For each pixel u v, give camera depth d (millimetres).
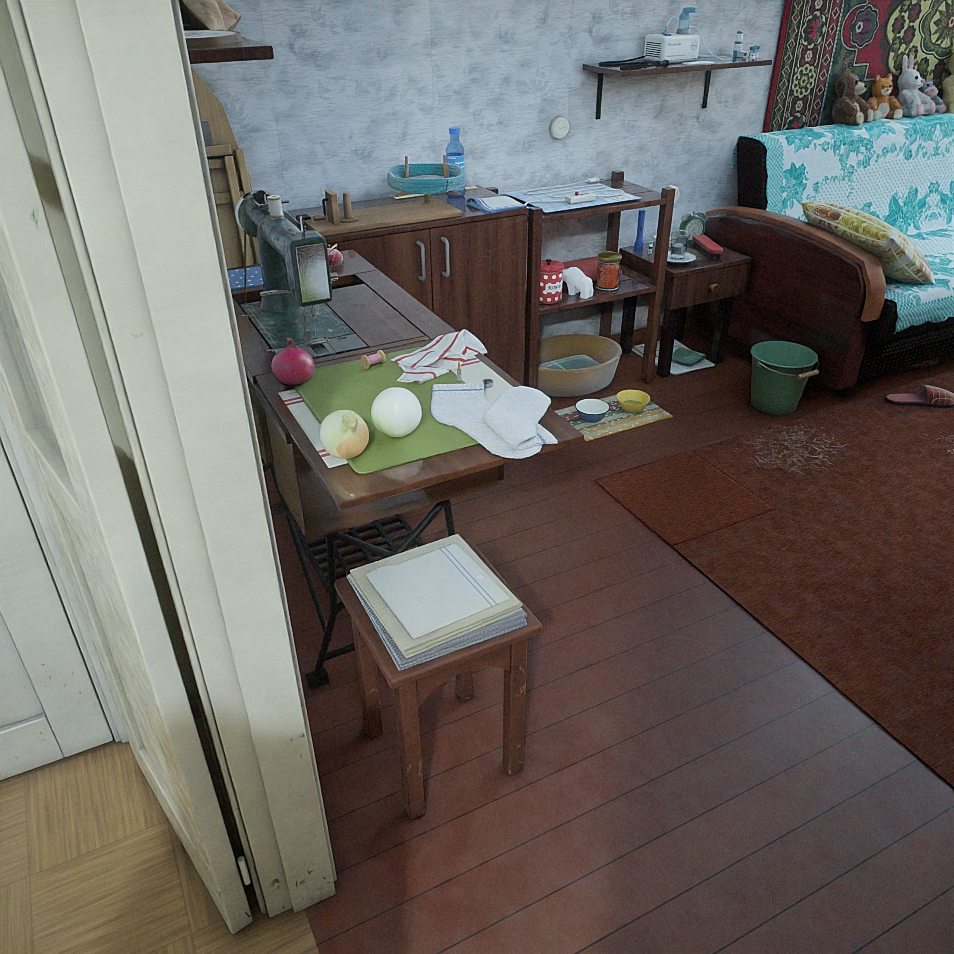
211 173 2400
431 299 2607
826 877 1507
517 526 2438
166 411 911
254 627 1101
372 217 2469
